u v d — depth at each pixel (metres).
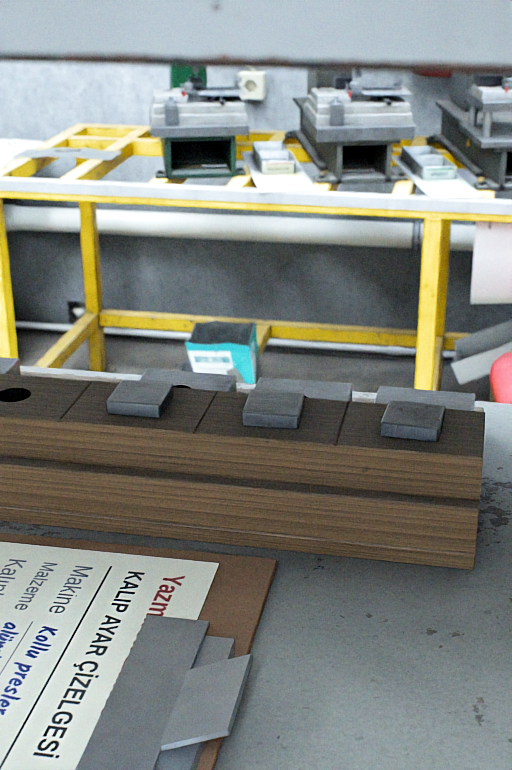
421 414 0.499
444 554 0.488
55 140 3.015
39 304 3.784
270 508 0.497
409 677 0.424
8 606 0.460
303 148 2.904
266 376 3.470
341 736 0.394
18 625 0.448
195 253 3.602
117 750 0.370
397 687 0.418
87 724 0.396
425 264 2.487
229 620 0.452
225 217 3.458
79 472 0.509
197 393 0.537
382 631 0.450
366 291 3.539
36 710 0.402
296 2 0.156
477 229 2.478
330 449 0.488
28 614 0.455
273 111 3.375
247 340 2.927
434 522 0.483
